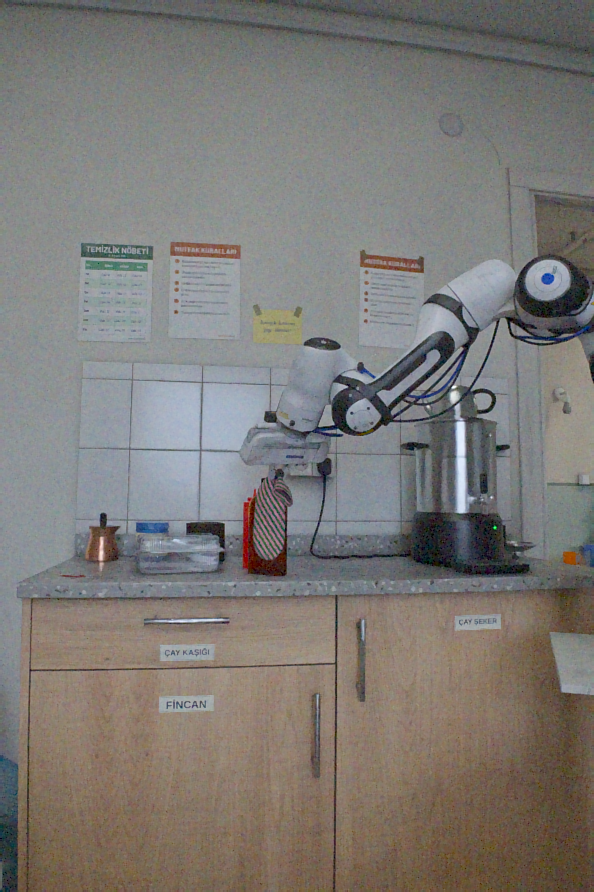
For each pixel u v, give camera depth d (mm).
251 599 1178
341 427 1053
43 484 1576
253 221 1736
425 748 1201
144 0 1753
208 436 1646
